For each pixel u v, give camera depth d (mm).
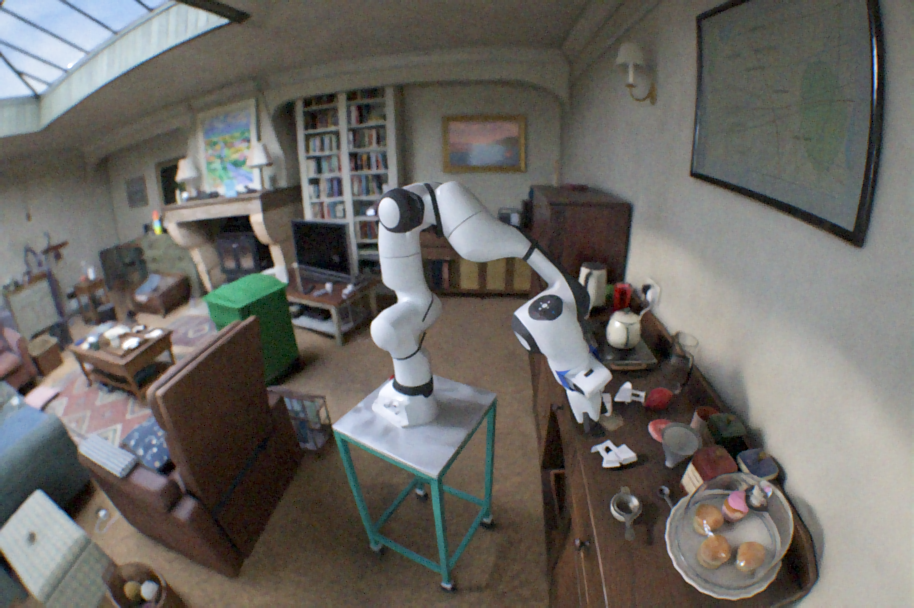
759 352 764
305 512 1538
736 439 707
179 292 3968
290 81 3296
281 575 1182
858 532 304
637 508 655
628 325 1241
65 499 1013
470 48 2981
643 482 756
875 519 275
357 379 2688
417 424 1061
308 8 1778
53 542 612
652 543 592
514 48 2945
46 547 570
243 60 2520
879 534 251
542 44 2827
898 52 216
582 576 721
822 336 534
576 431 956
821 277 543
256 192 3410
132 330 2367
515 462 1902
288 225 3953
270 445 1515
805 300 596
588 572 669
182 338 3211
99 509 1180
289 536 1388
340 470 1832
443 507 954
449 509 1612
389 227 788
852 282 449
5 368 1577
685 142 1154
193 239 3885
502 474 1823
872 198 375
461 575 1266
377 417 1094
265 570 1188
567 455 1103
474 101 3735
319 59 2975
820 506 434
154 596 736
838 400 461
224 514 1107
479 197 4140
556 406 1210
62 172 3408
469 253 750
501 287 4017
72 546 661
